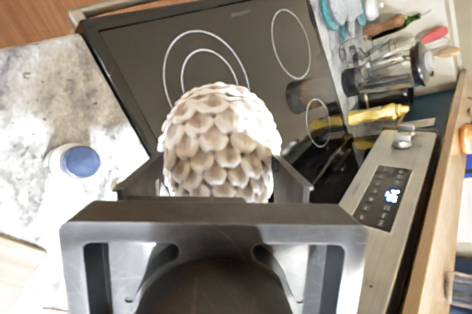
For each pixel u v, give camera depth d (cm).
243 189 16.8
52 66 35.9
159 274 8.6
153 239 8.4
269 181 18.6
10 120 32.5
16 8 107.0
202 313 6.3
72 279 8.6
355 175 75.2
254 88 63.9
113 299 10.4
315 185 77.6
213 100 18.9
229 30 59.3
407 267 49.7
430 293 46.9
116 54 41.4
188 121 18.4
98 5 47.2
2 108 32.0
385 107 92.2
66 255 8.4
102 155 39.6
